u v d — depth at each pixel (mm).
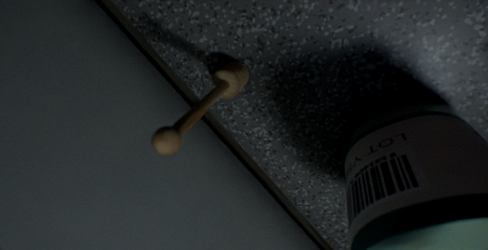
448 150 126
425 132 144
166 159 185
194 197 185
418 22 166
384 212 114
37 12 172
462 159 118
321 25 181
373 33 175
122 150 164
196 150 211
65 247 118
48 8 180
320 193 237
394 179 126
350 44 181
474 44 163
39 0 178
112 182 149
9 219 110
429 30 166
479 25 159
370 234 112
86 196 135
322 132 213
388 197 119
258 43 197
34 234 113
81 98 162
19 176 120
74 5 198
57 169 132
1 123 125
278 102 212
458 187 105
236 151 255
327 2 175
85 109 160
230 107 225
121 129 171
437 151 127
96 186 141
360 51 182
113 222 138
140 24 215
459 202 99
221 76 187
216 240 179
